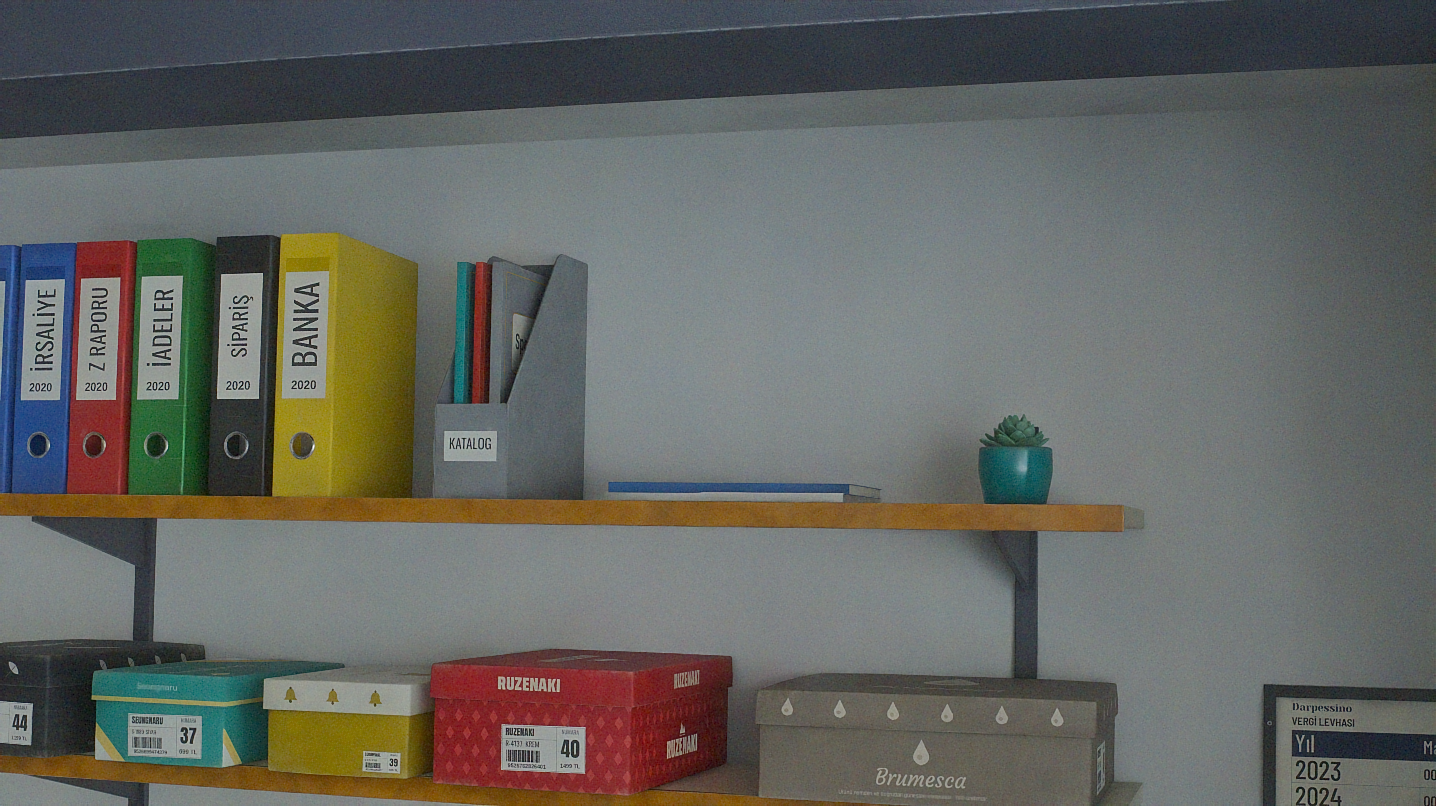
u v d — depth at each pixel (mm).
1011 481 2109
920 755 2023
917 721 2023
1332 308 2237
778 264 2434
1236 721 2236
